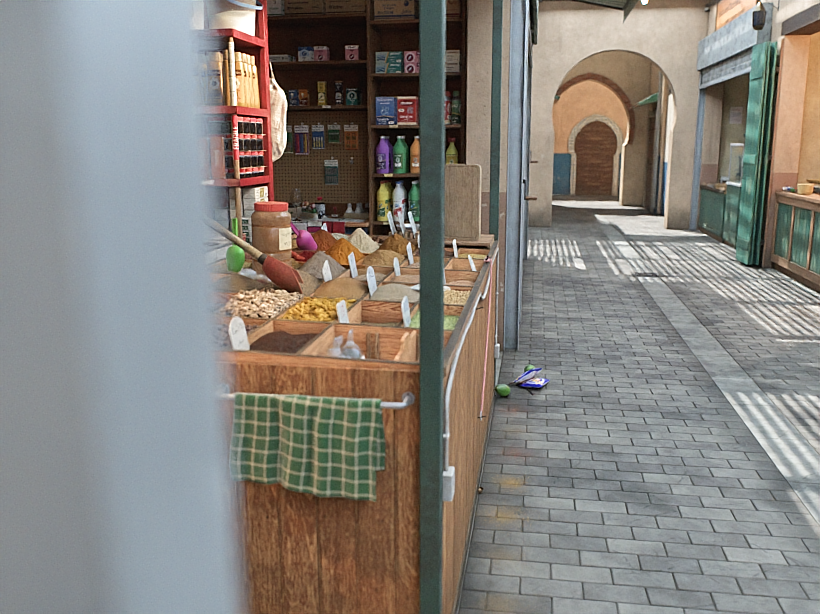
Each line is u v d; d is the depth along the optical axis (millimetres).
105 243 175
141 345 193
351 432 1763
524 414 3996
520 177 5040
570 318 6199
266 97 3822
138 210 189
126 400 186
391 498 1862
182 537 219
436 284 1672
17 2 158
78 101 163
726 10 10678
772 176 8485
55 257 169
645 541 2707
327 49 5216
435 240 1652
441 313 1687
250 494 1923
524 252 9373
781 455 3460
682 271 8465
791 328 5834
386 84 5466
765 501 3005
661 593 2394
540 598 2373
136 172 188
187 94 213
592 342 5444
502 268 5110
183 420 217
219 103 3564
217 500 243
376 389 1810
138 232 189
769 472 3273
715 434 3709
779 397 4245
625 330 5790
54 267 169
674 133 12345
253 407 1797
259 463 1826
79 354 173
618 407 4095
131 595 192
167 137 203
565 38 12315
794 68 8215
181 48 209
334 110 5564
